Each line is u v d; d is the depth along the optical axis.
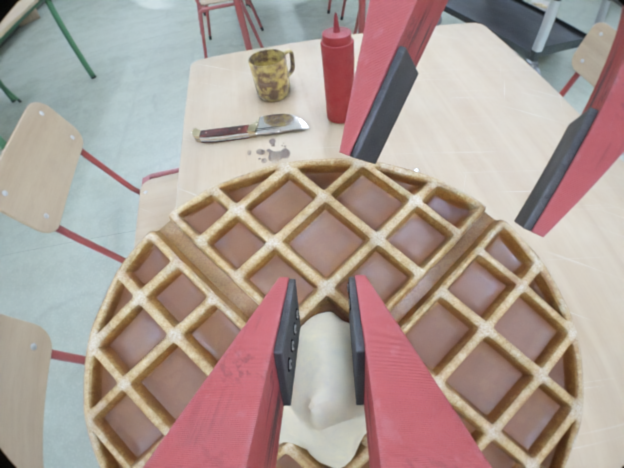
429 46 0.789
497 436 0.099
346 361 0.092
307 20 2.289
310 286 0.119
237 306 0.120
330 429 0.090
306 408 0.082
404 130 0.618
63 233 0.650
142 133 1.693
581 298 0.415
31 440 0.389
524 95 0.659
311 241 0.123
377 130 0.091
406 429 0.051
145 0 2.942
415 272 0.114
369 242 0.117
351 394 0.085
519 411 0.105
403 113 0.646
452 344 0.112
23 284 1.230
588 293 0.418
